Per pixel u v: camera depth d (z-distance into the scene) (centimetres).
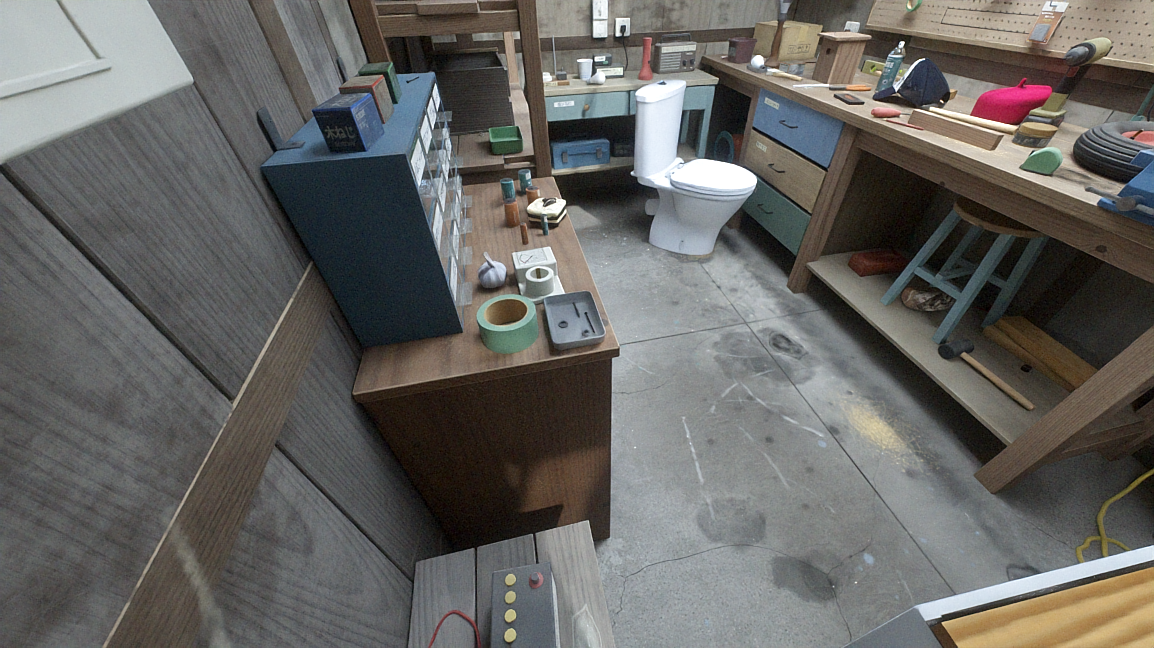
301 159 49.0
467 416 70.5
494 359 65.3
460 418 70.5
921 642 42.6
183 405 32.6
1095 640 38.6
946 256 186.9
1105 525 121.3
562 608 68.7
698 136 255.4
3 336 22.2
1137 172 98.5
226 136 43.5
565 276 82.4
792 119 187.4
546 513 101.2
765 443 143.8
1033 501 127.0
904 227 194.9
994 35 152.9
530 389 69.7
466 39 223.9
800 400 157.6
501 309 69.9
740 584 111.3
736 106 281.6
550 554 75.1
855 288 179.5
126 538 26.7
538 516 101.3
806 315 195.3
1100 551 116.0
